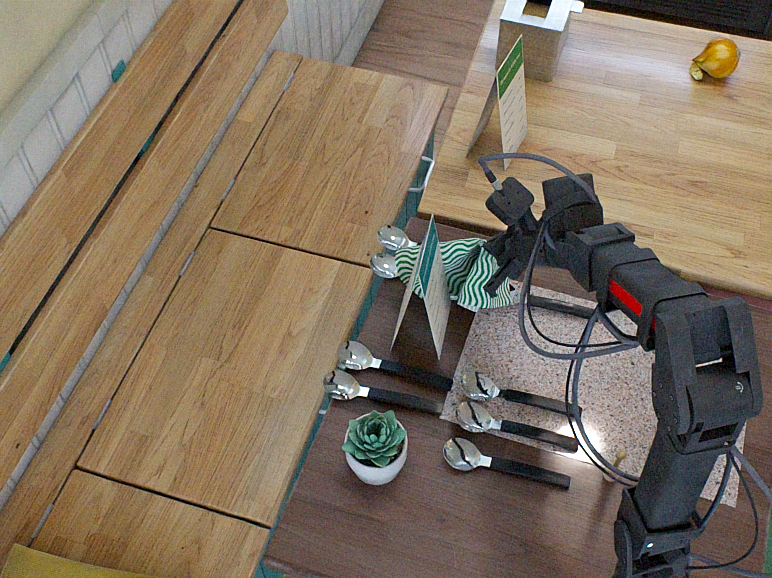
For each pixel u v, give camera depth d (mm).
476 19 2939
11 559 1377
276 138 1987
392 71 2791
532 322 1028
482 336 1332
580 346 957
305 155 1957
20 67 1253
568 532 1160
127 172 1619
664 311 852
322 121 2019
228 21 1879
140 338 1682
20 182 1318
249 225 1842
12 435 1381
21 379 1379
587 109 1616
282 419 1584
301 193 1893
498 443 1233
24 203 1341
